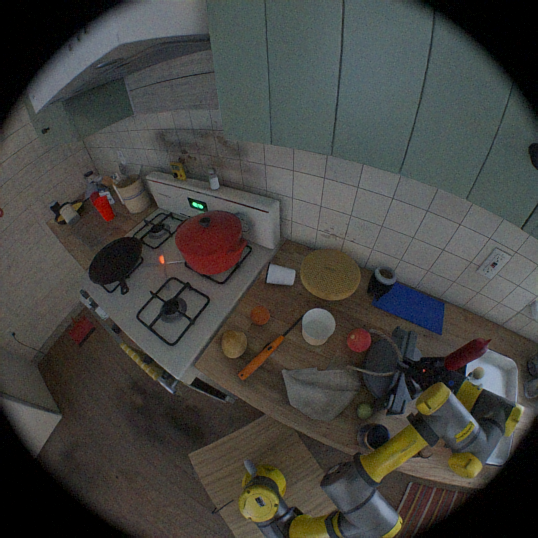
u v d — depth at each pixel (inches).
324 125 10.66
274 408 20.81
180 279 32.08
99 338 61.65
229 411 49.40
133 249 34.18
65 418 42.79
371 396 20.86
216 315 28.08
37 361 52.37
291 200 30.41
